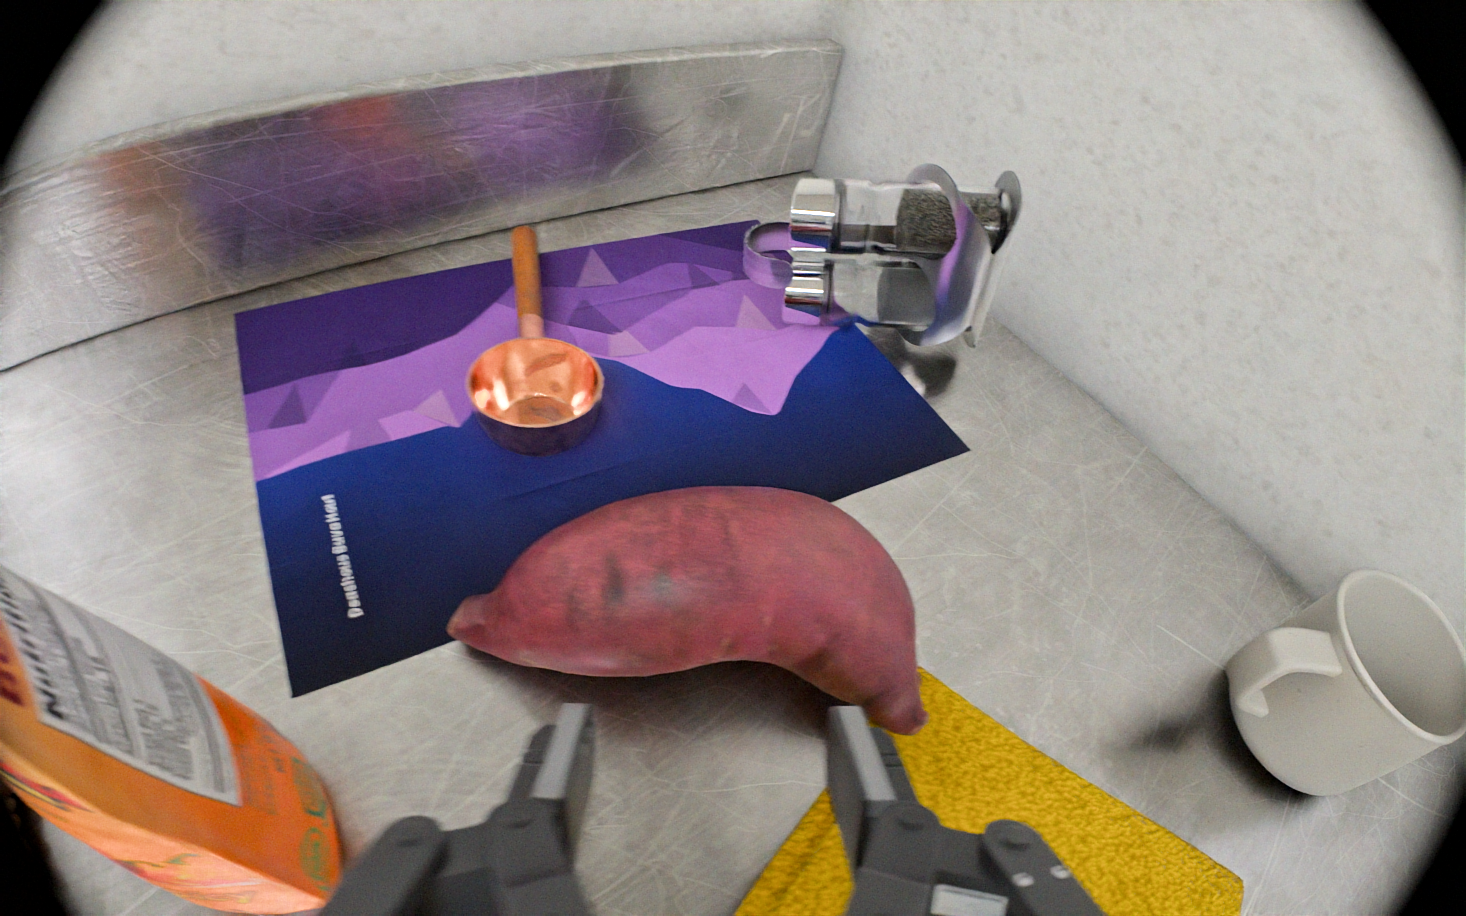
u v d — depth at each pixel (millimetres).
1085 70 352
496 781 233
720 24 433
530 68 370
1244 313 333
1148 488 378
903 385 399
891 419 379
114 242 302
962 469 364
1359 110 253
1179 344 369
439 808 224
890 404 387
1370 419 299
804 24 468
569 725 155
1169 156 334
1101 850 236
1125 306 387
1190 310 357
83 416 296
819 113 510
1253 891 243
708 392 370
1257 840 257
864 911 100
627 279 421
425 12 332
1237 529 370
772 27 456
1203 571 346
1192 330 360
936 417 386
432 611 268
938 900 122
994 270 358
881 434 370
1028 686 289
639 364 375
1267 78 281
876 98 478
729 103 459
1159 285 366
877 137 491
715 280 435
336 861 203
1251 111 293
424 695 247
